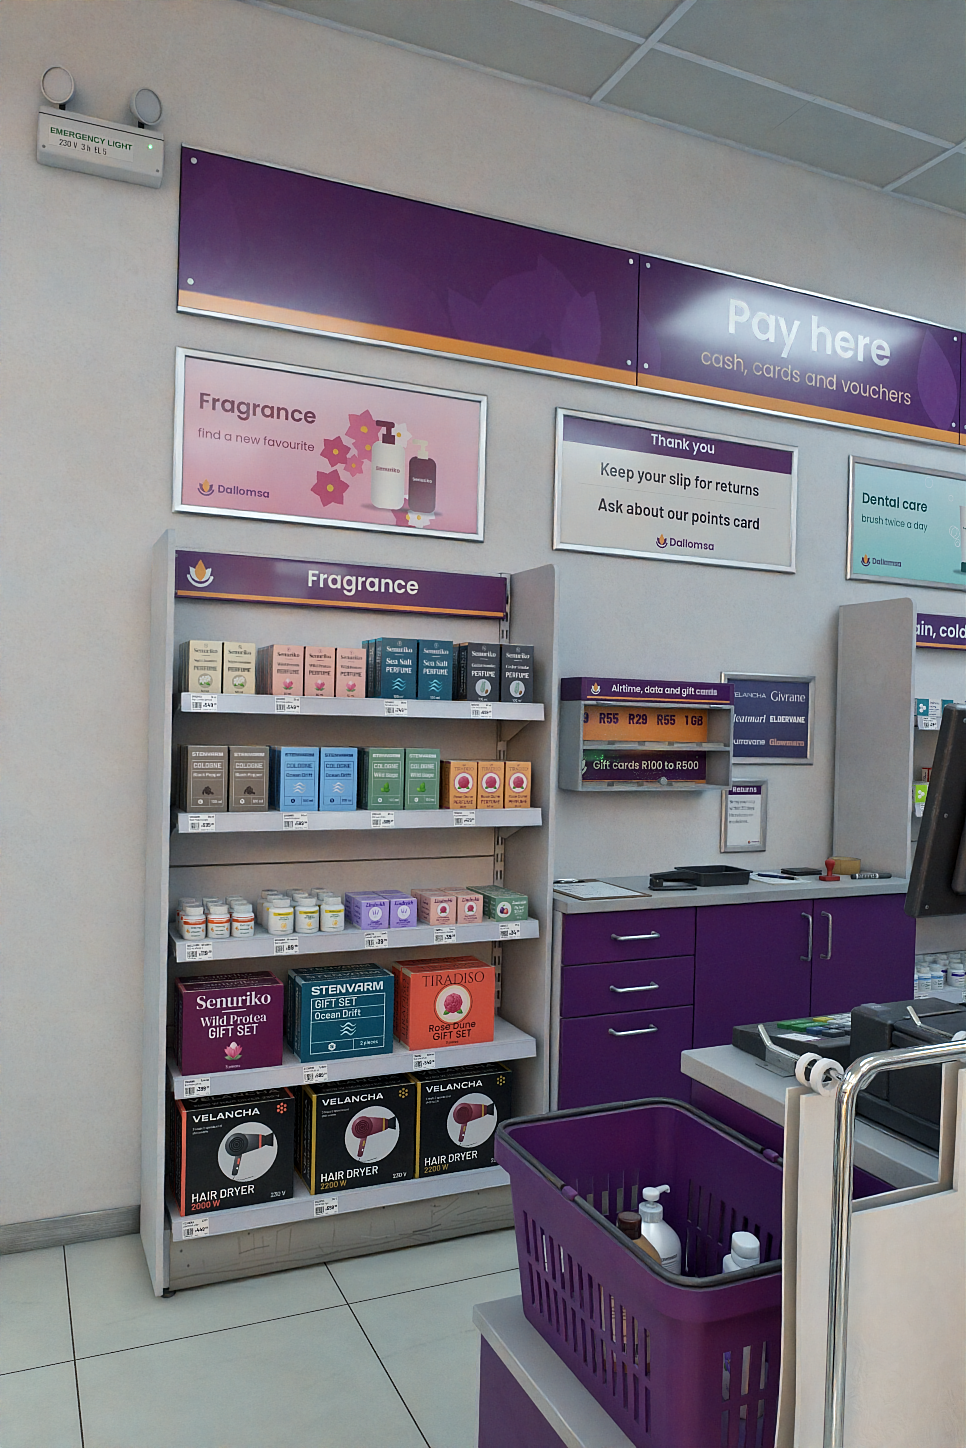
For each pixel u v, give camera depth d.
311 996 2.581
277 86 2.849
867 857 3.491
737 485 3.491
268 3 2.811
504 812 2.764
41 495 2.628
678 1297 1.001
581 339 3.225
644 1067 2.881
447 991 2.730
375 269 2.953
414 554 3.036
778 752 3.582
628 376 3.296
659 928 2.893
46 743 2.643
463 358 3.063
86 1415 2.020
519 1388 1.256
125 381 2.704
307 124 2.885
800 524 3.609
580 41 2.950
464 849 3.009
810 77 3.088
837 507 3.675
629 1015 2.858
